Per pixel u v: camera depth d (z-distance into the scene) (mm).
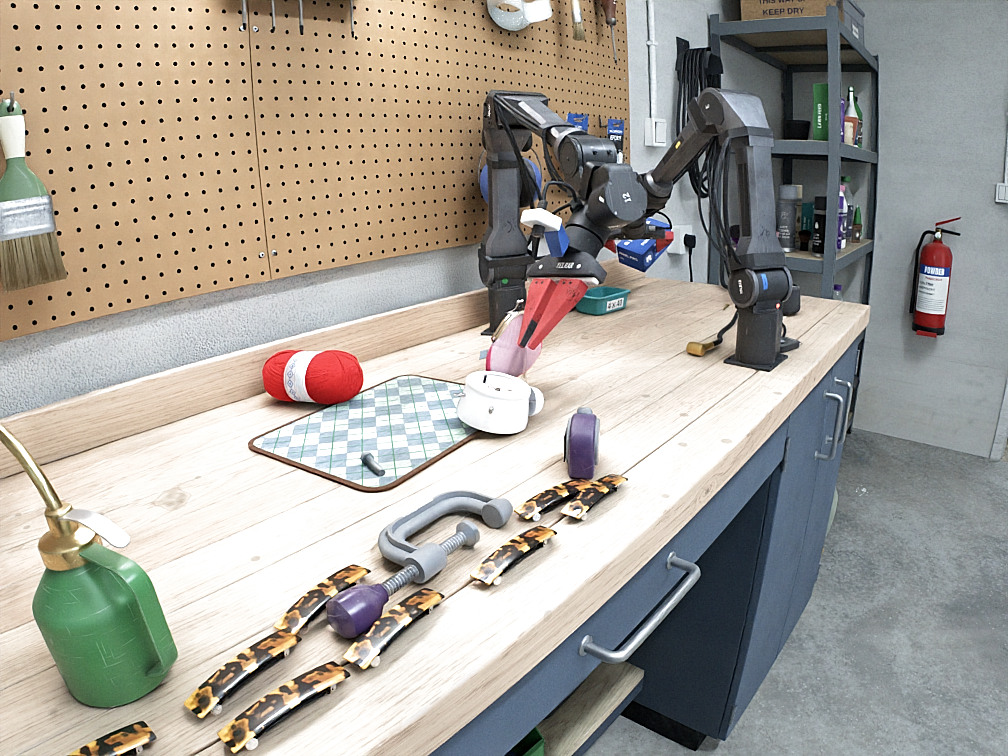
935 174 2231
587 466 605
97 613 314
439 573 477
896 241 2432
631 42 1542
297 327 976
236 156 818
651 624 532
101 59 646
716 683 1129
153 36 687
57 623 304
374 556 501
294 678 350
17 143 558
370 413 799
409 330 1095
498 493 596
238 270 856
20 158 564
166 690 349
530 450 685
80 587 316
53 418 673
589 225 763
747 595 1037
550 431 731
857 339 1317
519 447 693
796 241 2093
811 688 1335
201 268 813
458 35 1072
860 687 1304
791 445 958
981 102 2006
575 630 500
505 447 695
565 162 793
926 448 2499
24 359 670
